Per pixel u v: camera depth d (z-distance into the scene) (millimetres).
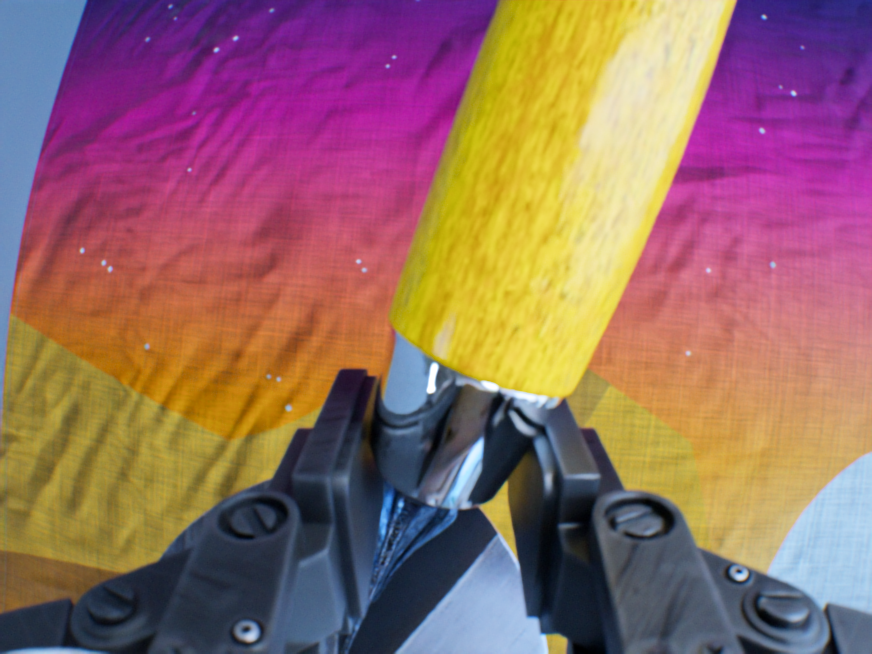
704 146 376
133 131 418
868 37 370
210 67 415
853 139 365
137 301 404
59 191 421
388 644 115
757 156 372
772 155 371
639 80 58
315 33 409
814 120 370
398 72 400
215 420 391
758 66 377
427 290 72
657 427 365
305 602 64
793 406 356
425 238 73
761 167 371
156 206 409
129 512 392
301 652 66
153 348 400
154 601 53
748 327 364
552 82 60
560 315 68
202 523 119
